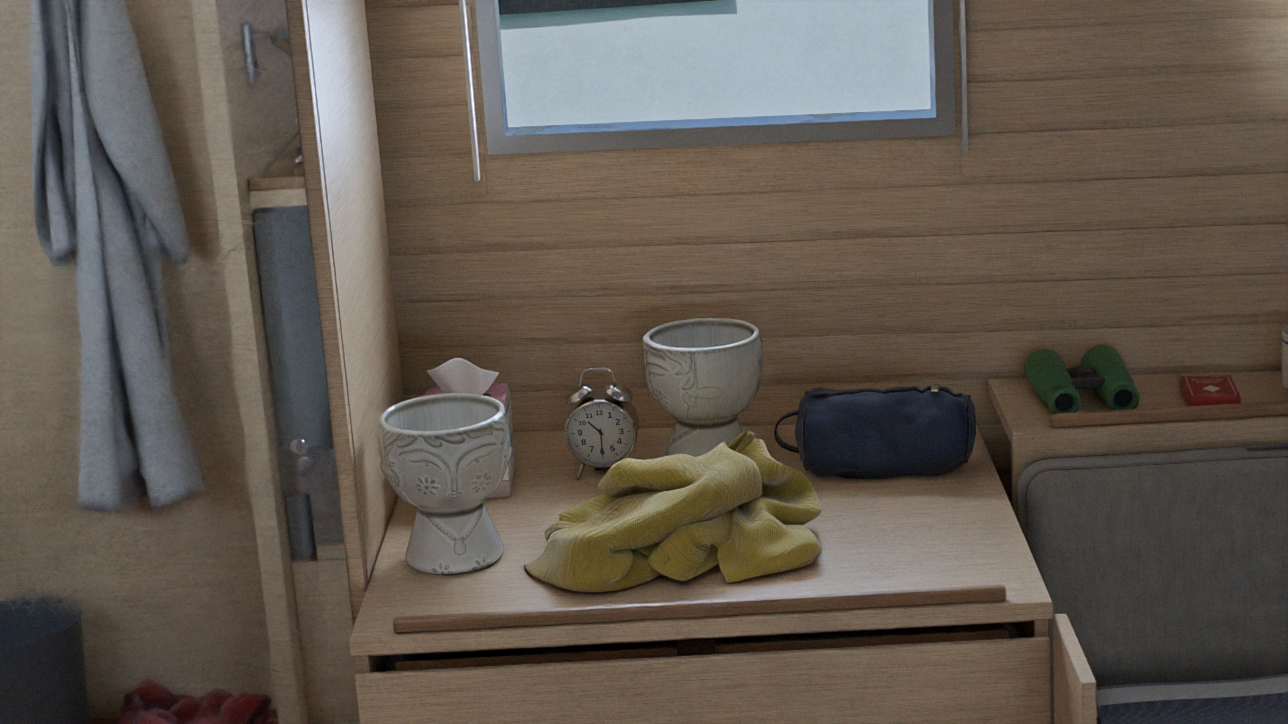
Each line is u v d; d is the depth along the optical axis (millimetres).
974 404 3078
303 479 2597
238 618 2650
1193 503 2782
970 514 2734
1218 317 3012
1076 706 2347
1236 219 2971
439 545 2645
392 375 2959
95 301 2537
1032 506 2794
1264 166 2947
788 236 3041
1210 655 2817
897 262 3031
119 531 2619
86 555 2628
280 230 2510
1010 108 2955
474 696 2515
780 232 3036
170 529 2617
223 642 2659
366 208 2811
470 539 2650
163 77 2461
